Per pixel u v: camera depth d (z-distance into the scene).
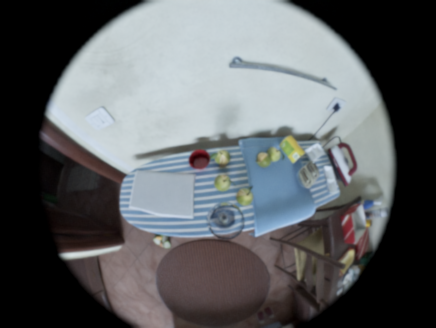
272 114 0.397
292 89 0.283
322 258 0.317
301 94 0.296
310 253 0.426
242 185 0.421
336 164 0.439
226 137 0.515
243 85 0.280
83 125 0.247
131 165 0.616
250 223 0.364
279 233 1.043
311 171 0.431
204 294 0.772
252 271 0.882
